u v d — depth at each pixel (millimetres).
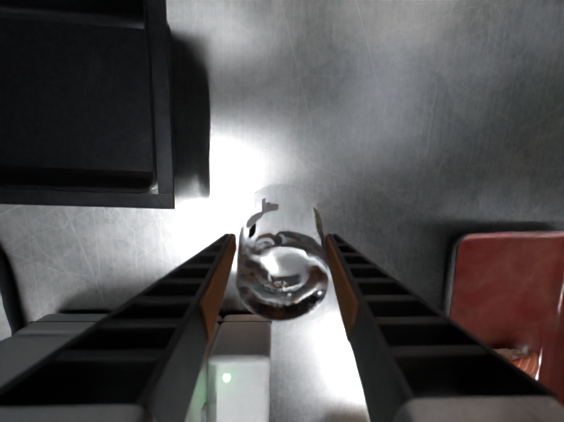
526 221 199
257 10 161
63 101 160
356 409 221
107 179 162
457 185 190
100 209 176
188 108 168
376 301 58
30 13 149
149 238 182
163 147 131
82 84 159
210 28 161
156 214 180
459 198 192
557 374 214
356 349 59
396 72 173
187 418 116
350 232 191
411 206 191
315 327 204
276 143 176
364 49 169
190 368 51
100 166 169
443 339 53
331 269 85
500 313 211
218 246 85
